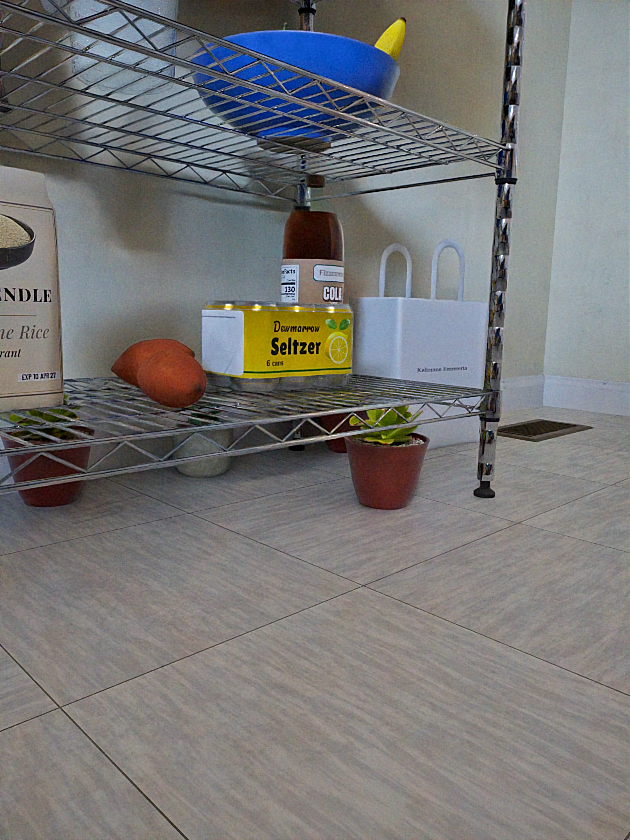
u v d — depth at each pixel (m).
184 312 1.108
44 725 0.418
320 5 1.224
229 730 0.419
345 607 0.600
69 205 0.949
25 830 0.334
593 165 1.865
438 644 0.537
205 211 1.110
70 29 0.473
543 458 1.261
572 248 1.930
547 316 2.004
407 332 1.232
